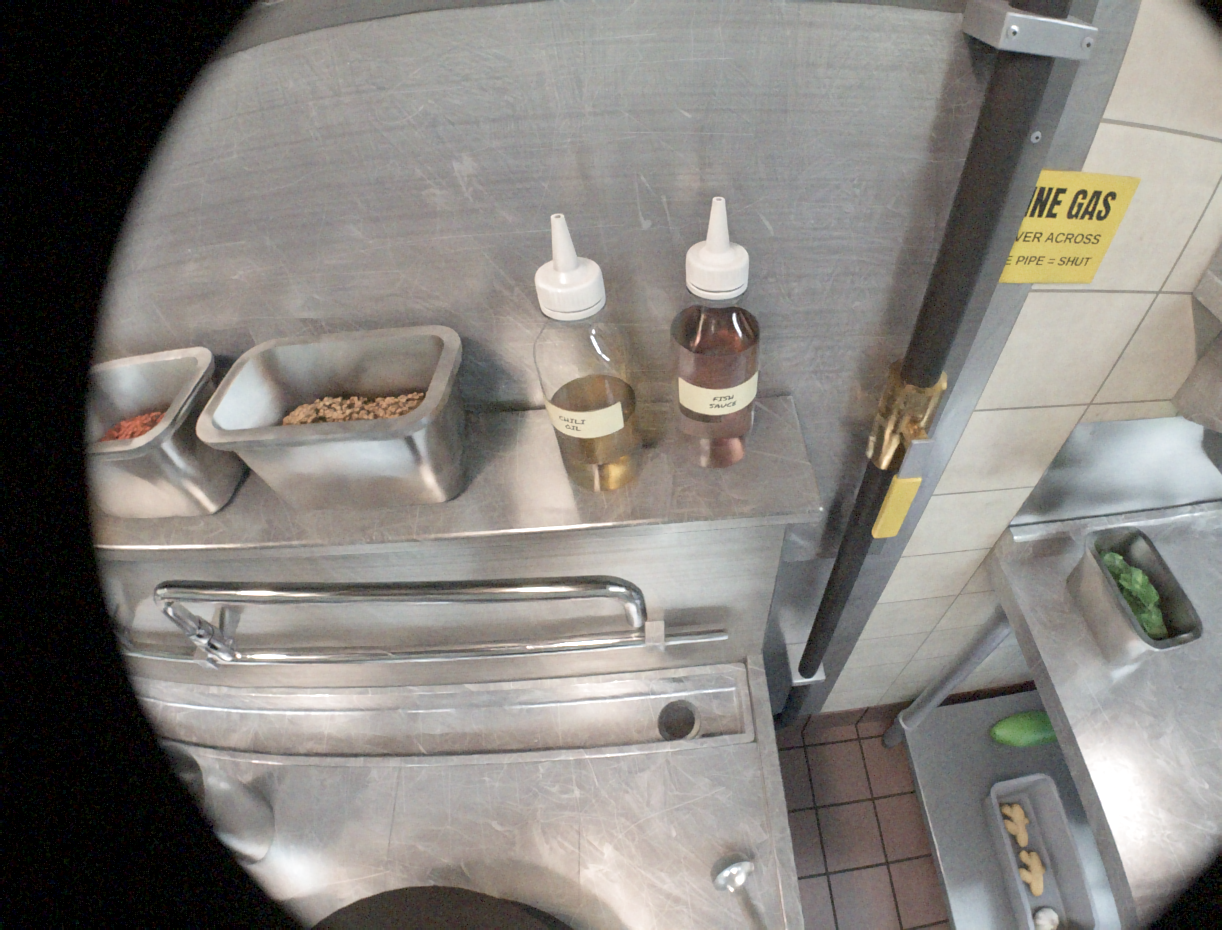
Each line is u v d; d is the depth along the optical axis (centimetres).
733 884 62.6
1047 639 72.8
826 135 34.8
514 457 45.0
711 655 79.3
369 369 40.9
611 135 33.4
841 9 29.4
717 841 66.1
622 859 64.3
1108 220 42.9
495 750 78.2
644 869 63.7
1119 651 67.5
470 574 56.6
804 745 144.7
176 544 37.7
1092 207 41.9
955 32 30.7
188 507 38.1
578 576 49.6
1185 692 67.2
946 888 104.9
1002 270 43.6
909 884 122.3
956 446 63.4
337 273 37.4
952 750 124.2
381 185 33.5
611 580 49.6
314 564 52.6
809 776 139.4
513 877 62.1
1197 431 67.1
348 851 61.8
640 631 68.4
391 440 35.2
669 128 33.5
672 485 43.5
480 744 78.6
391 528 39.9
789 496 43.2
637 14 28.7
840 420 54.9
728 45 30.4
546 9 27.9
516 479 43.4
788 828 65.7
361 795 66.7
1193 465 73.1
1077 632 73.5
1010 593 78.3
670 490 43.2
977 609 99.8
